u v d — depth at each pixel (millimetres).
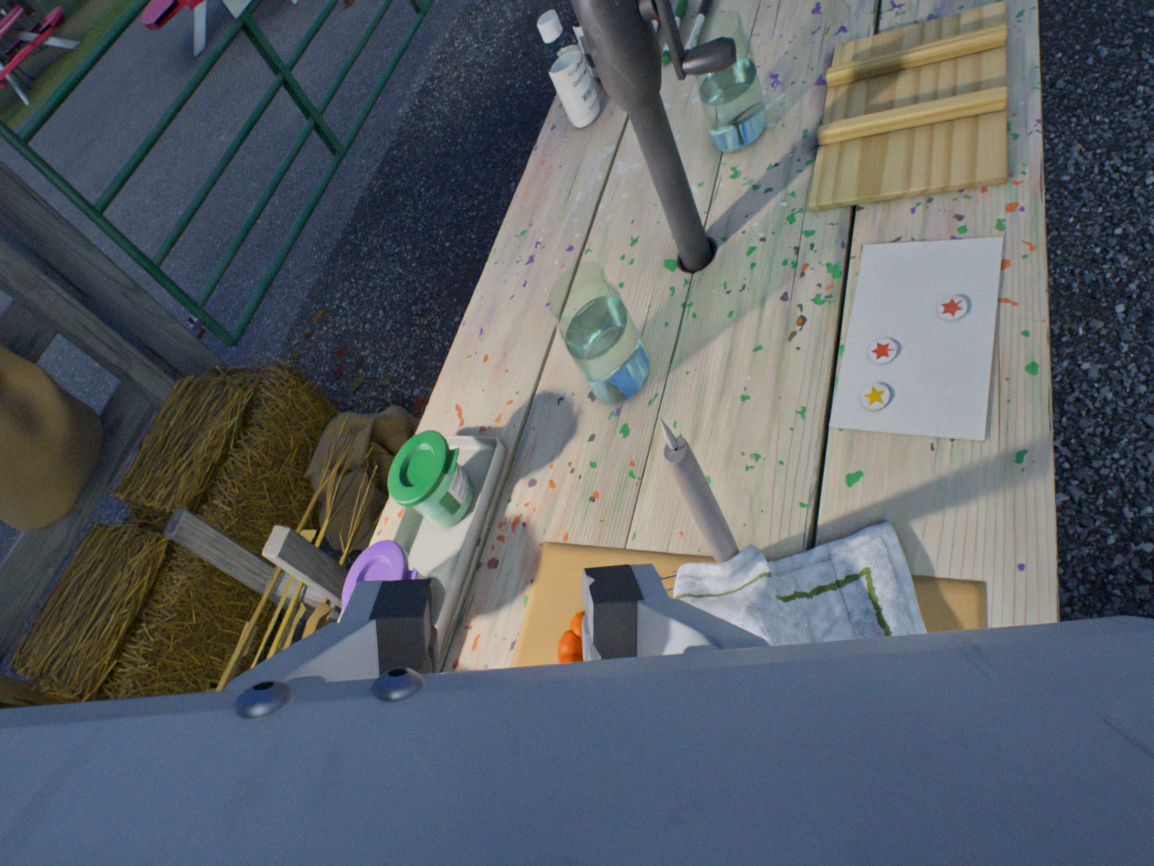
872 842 57
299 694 76
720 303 770
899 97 789
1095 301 1349
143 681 1629
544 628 665
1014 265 626
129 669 1614
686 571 599
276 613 1228
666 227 879
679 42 633
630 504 691
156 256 2398
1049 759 66
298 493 1993
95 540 1805
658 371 763
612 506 700
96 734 69
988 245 647
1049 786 63
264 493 1898
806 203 786
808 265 739
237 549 1235
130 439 2298
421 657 114
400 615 113
